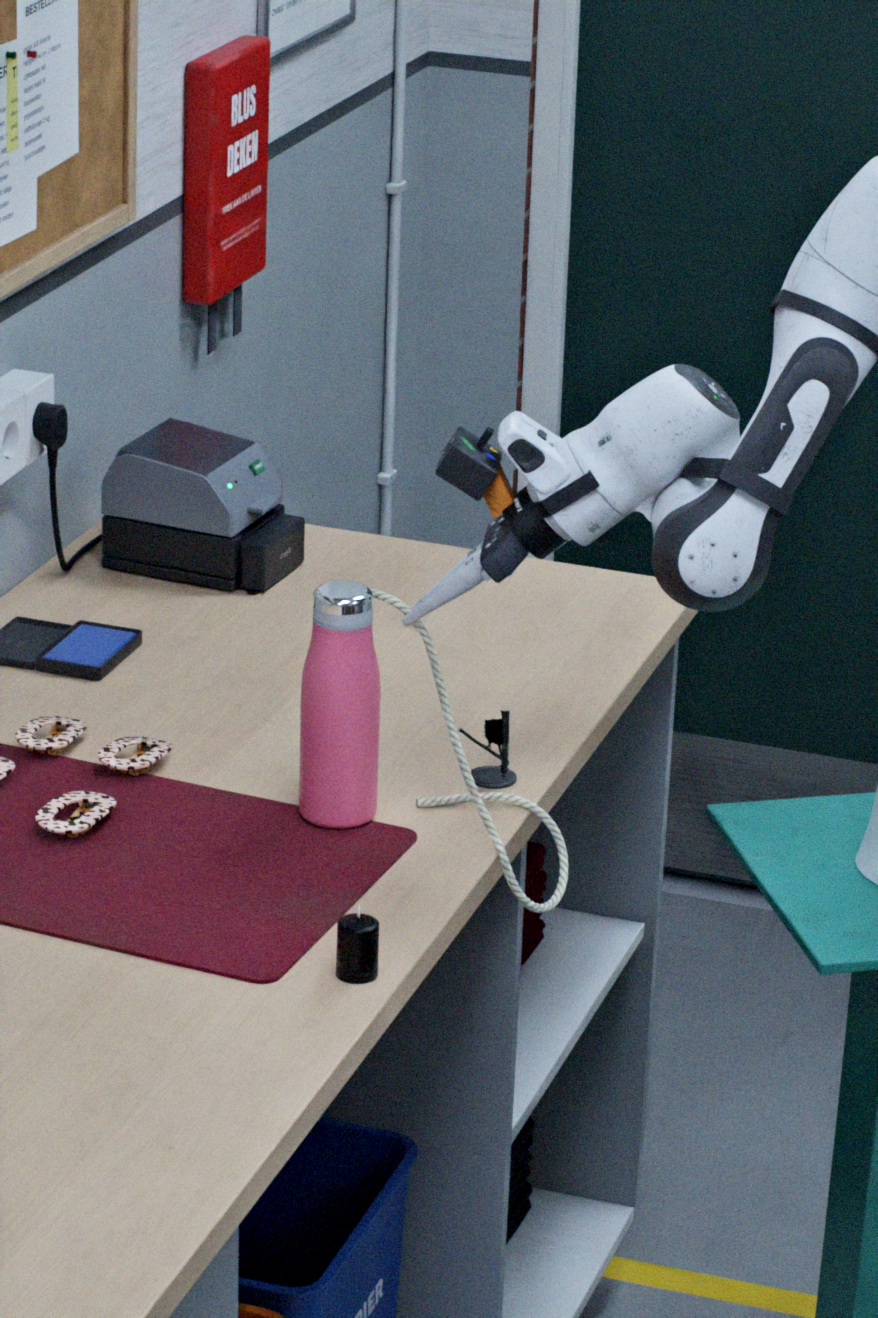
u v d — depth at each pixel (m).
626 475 2.918
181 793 3.118
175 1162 2.514
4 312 3.471
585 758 3.291
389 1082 3.329
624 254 4.731
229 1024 2.719
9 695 3.326
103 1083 2.621
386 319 4.674
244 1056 2.670
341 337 4.504
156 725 3.271
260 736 3.255
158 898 2.916
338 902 2.922
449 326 4.806
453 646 3.486
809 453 2.843
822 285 2.841
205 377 4.050
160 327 3.888
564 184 4.697
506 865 3.030
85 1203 2.454
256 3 4.014
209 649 3.455
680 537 2.856
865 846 3.130
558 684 3.402
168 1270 2.375
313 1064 2.663
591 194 4.715
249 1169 2.509
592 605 3.607
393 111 4.552
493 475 2.935
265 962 2.813
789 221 4.635
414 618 3.006
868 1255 3.242
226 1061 2.662
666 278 4.723
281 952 2.831
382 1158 3.317
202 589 3.610
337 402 4.530
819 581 4.808
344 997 2.769
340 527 4.622
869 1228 3.229
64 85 3.486
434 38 4.661
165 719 3.285
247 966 2.805
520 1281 3.797
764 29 4.550
